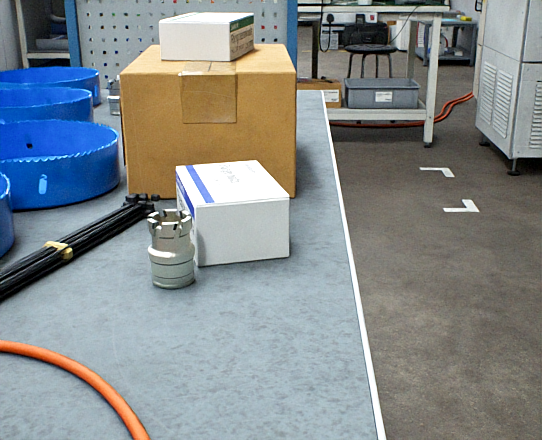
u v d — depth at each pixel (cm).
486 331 194.6
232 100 57.6
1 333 39.1
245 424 31.4
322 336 38.7
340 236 52.6
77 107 79.6
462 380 172.1
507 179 328.2
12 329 39.5
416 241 256.6
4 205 48.6
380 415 32.4
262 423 31.5
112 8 213.3
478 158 362.8
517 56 315.5
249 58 64.6
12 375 35.1
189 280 44.8
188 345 37.8
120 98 59.2
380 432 31.1
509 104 326.7
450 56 675.8
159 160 59.3
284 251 48.7
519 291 217.9
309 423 31.4
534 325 197.7
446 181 325.6
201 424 31.4
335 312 41.3
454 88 558.2
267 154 59.4
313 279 45.6
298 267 47.3
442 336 192.1
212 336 38.7
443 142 394.5
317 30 457.3
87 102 81.5
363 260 240.6
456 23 657.0
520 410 160.6
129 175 59.5
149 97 57.5
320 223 55.2
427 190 313.0
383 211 287.2
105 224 51.9
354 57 734.8
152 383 34.4
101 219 52.8
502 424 155.8
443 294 216.1
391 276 228.4
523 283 223.3
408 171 341.0
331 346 37.7
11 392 33.8
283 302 42.5
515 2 319.2
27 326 39.8
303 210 58.1
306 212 57.6
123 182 65.5
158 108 57.8
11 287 43.6
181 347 37.6
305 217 56.5
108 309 41.7
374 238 259.5
